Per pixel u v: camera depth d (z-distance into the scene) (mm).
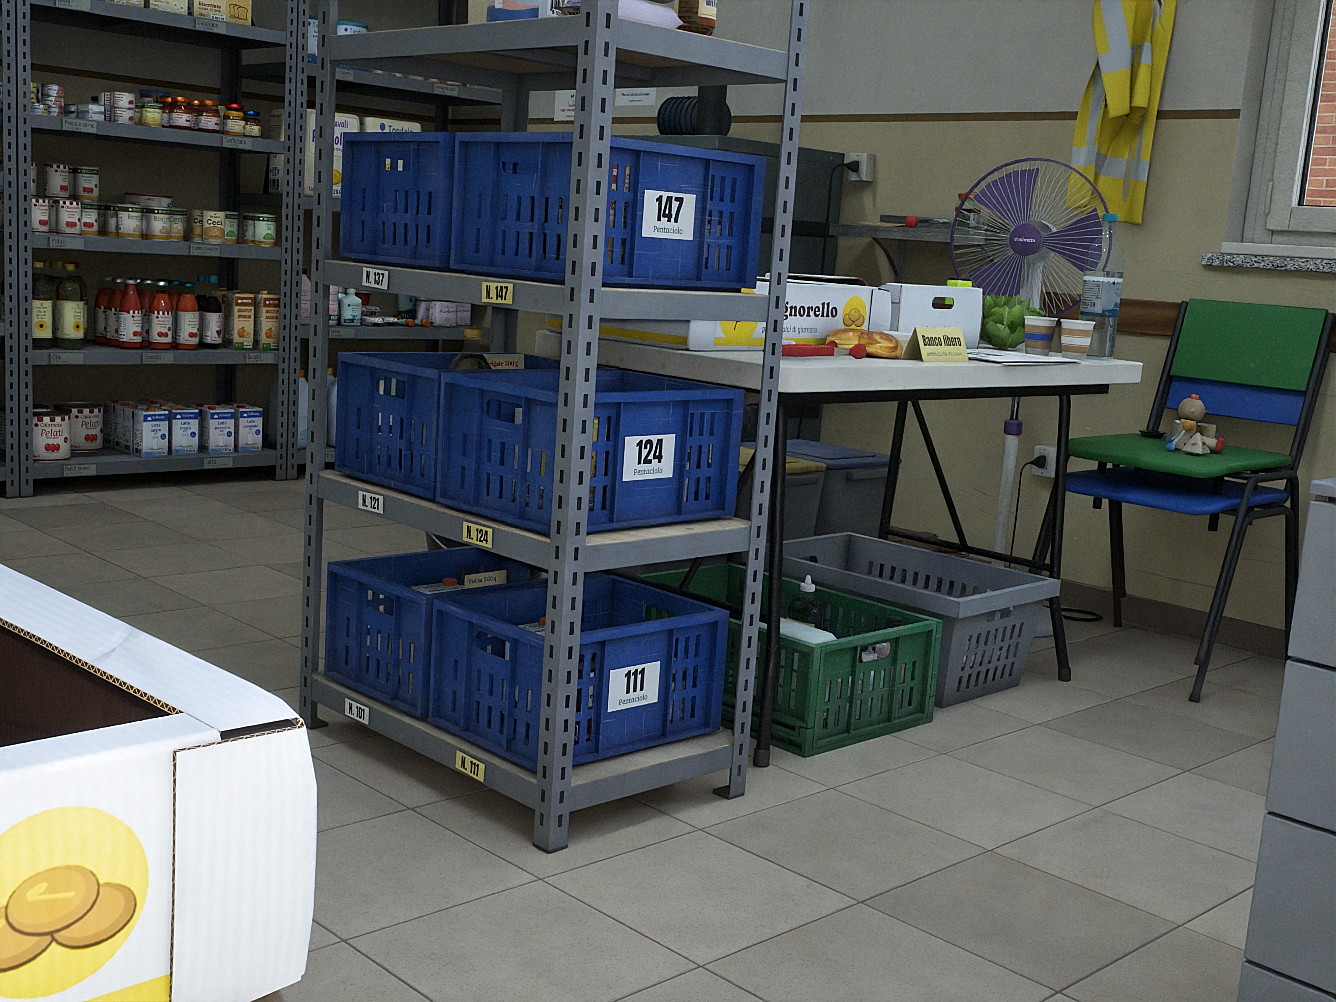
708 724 2597
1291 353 3697
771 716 2768
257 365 5738
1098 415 4160
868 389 2702
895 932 2124
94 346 4987
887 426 4681
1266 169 3873
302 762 671
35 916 594
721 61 2271
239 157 5524
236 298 5185
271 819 662
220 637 3350
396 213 2527
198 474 5383
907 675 3035
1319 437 3732
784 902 2196
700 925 2102
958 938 2121
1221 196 3865
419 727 2539
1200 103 3887
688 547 2407
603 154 2140
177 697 681
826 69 4750
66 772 595
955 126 4423
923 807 2617
